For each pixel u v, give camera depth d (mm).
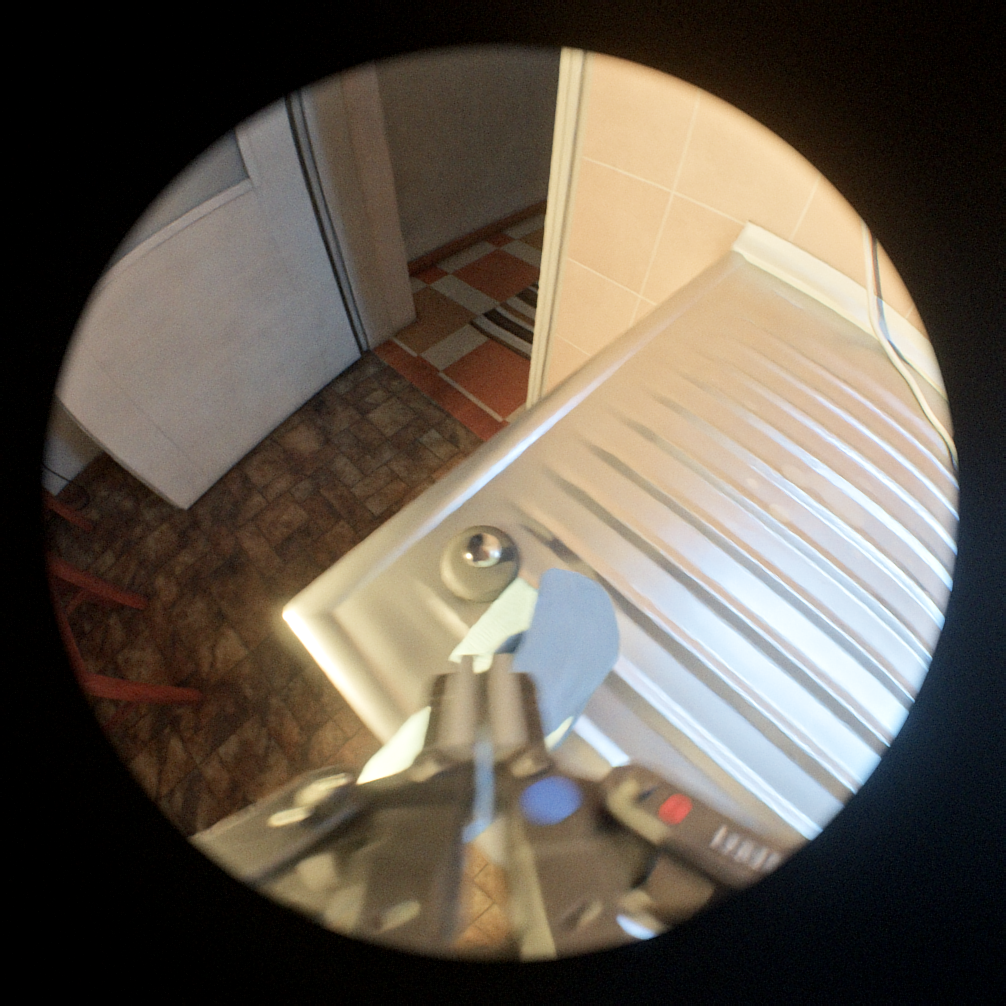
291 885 59
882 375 333
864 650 215
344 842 58
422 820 58
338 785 62
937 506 269
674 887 60
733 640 222
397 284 1442
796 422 302
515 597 224
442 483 261
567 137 476
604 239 554
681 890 59
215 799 818
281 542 1146
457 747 76
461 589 224
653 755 193
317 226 1065
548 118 1701
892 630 223
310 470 1267
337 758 885
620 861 61
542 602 172
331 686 963
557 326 740
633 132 422
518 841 55
